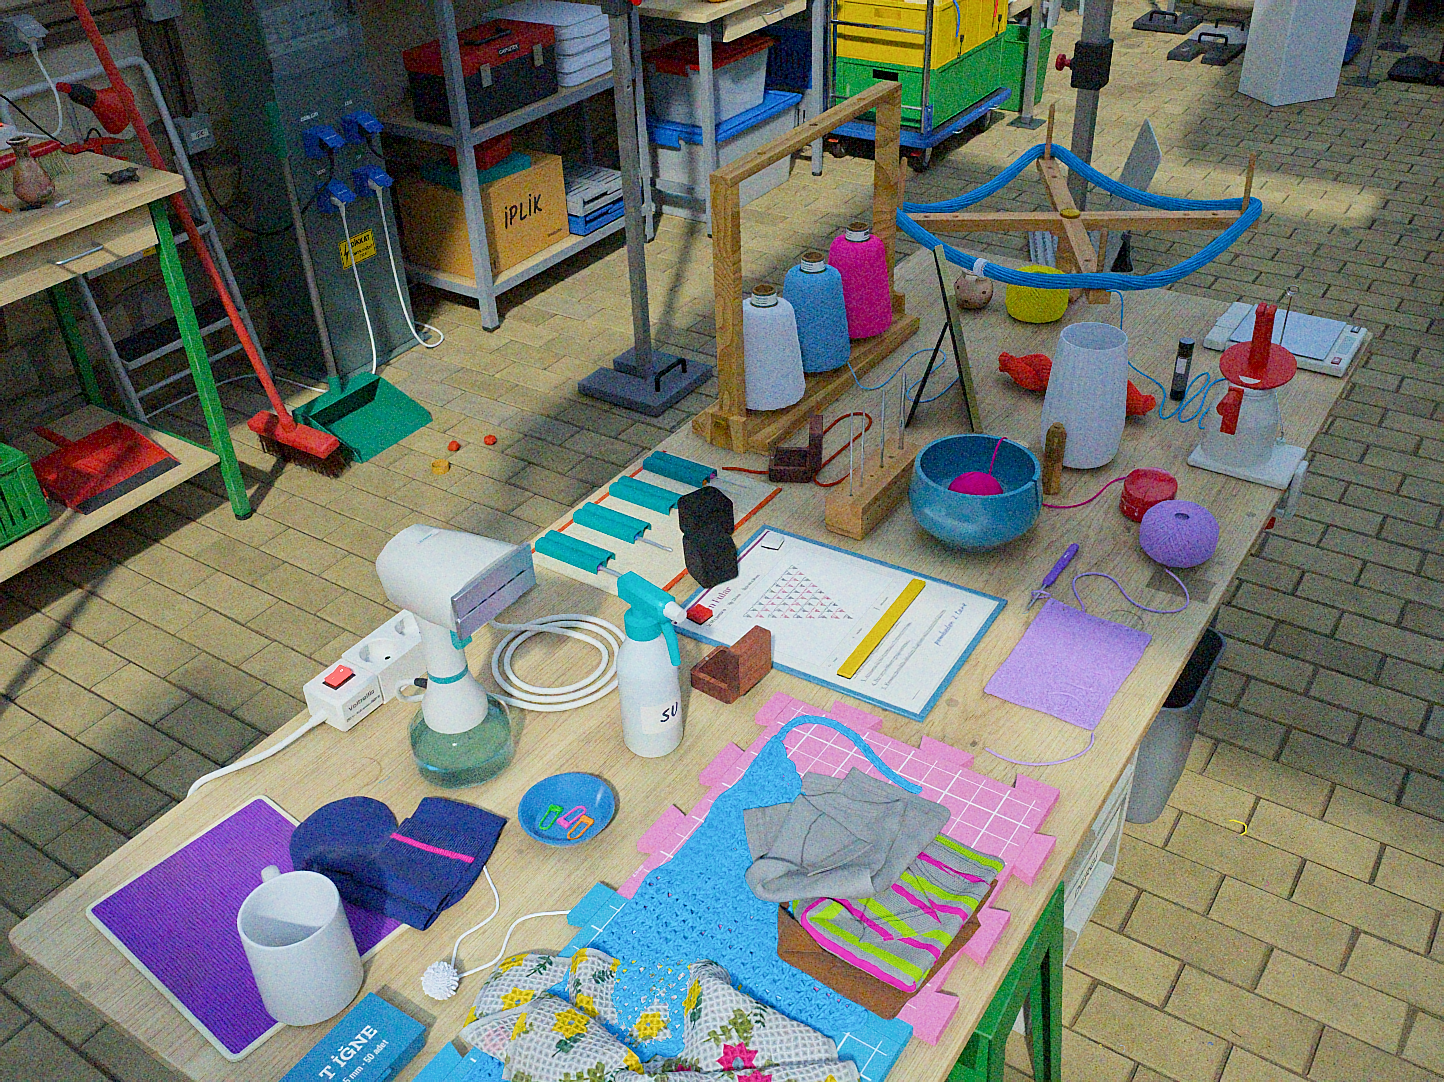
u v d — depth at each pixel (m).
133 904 1.172
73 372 3.311
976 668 1.401
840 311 1.861
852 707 1.340
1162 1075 1.833
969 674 1.394
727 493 1.695
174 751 2.437
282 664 2.629
